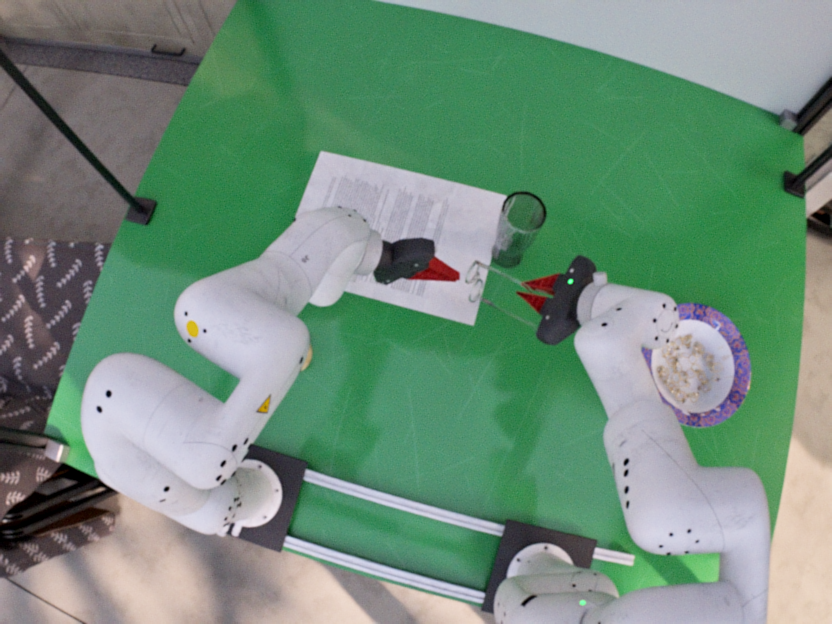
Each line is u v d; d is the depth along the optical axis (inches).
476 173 49.33
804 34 40.44
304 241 27.74
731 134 50.43
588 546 40.18
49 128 92.58
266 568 73.13
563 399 44.15
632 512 19.60
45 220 87.47
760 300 45.97
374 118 50.98
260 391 21.16
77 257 66.57
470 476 42.77
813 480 74.14
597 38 51.32
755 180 49.09
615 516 41.68
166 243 48.16
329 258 28.08
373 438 43.64
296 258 27.31
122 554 73.46
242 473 36.23
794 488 73.99
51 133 92.25
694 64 49.73
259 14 54.89
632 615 17.82
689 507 18.39
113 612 71.14
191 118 51.54
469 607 71.46
